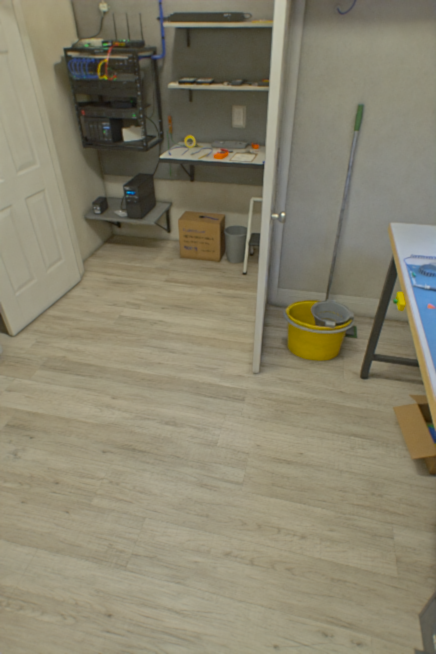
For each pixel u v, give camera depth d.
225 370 2.371
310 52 2.029
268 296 2.892
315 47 2.014
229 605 1.422
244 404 2.159
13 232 2.465
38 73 2.650
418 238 1.691
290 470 1.841
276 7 1.360
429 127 2.100
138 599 1.437
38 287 2.751
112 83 2.751
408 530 1.628
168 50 2.906
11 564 1.533
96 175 3.480
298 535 1.610
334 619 1.390
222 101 3.013
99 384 2.282
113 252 3.600
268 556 1.548
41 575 1.502
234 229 3.434
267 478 1.809
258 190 3.351
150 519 1.663
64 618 1.396
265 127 3.049
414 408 1.966
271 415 2.098
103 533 1.620
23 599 1.442
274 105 1.525
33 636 1.358
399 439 1.978
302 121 2.210
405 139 2.153
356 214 2.432
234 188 3.386
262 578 1.488
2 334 2.653
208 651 1.322
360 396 2.204
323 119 2.183
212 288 3.108
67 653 1.321
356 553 1.558
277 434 2.001
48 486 1.784
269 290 2.860
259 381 2.297
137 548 1.573
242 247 3.347
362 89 2.069
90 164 3.369
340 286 2.730
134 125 3.257
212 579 1.486
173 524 1.646
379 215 2.406
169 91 3.056
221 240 3.403
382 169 2.260
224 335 2.637
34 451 1.929
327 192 2.395
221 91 2.977
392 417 2.088
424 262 1.522
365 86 2.059
